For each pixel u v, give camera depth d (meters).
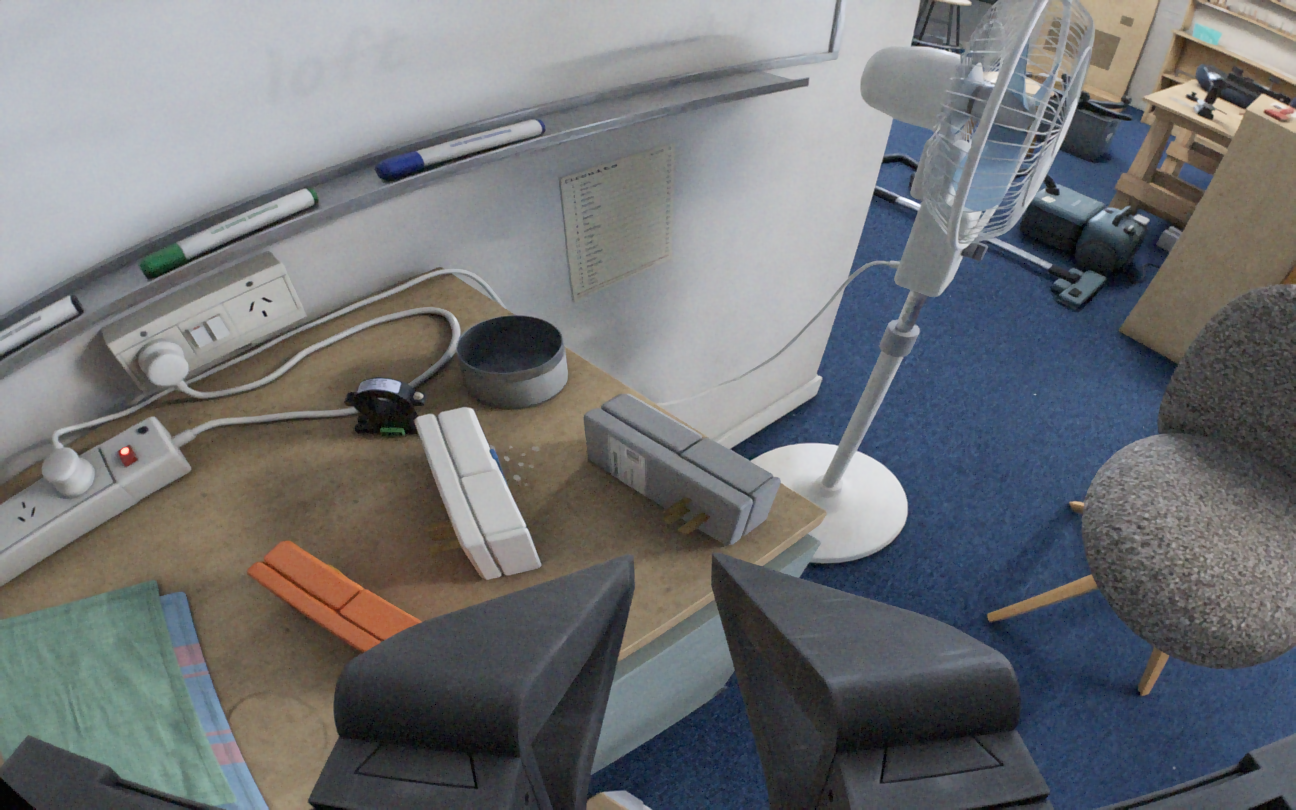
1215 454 0.931
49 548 0.374
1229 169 1.318
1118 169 2.884
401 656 0.070
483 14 0.464
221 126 0.396
